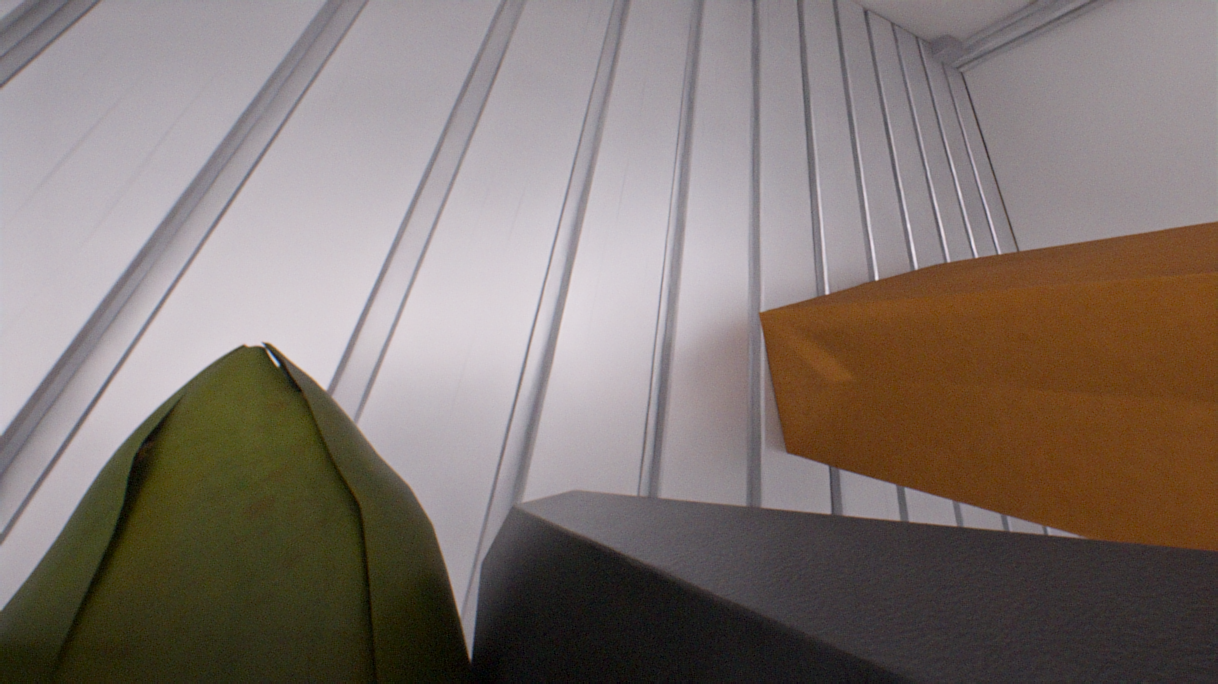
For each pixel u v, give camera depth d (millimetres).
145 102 151
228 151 162
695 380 229
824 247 332
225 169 163
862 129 438
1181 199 442
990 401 173
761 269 287
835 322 225
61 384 124
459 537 154
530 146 226
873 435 206
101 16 153
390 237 177
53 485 114
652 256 243
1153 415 136
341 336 157
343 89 187
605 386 202
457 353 174
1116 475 137
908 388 202
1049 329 153
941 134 561
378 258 172
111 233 135
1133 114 498
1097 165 511
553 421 184
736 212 293
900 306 195
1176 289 126
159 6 163
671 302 245
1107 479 138
